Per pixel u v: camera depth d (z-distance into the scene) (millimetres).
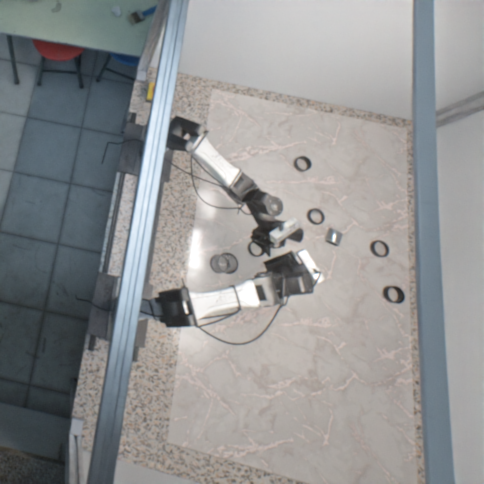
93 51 3151
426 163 1040
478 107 1780
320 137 2044
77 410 1725
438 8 1391
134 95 2097
